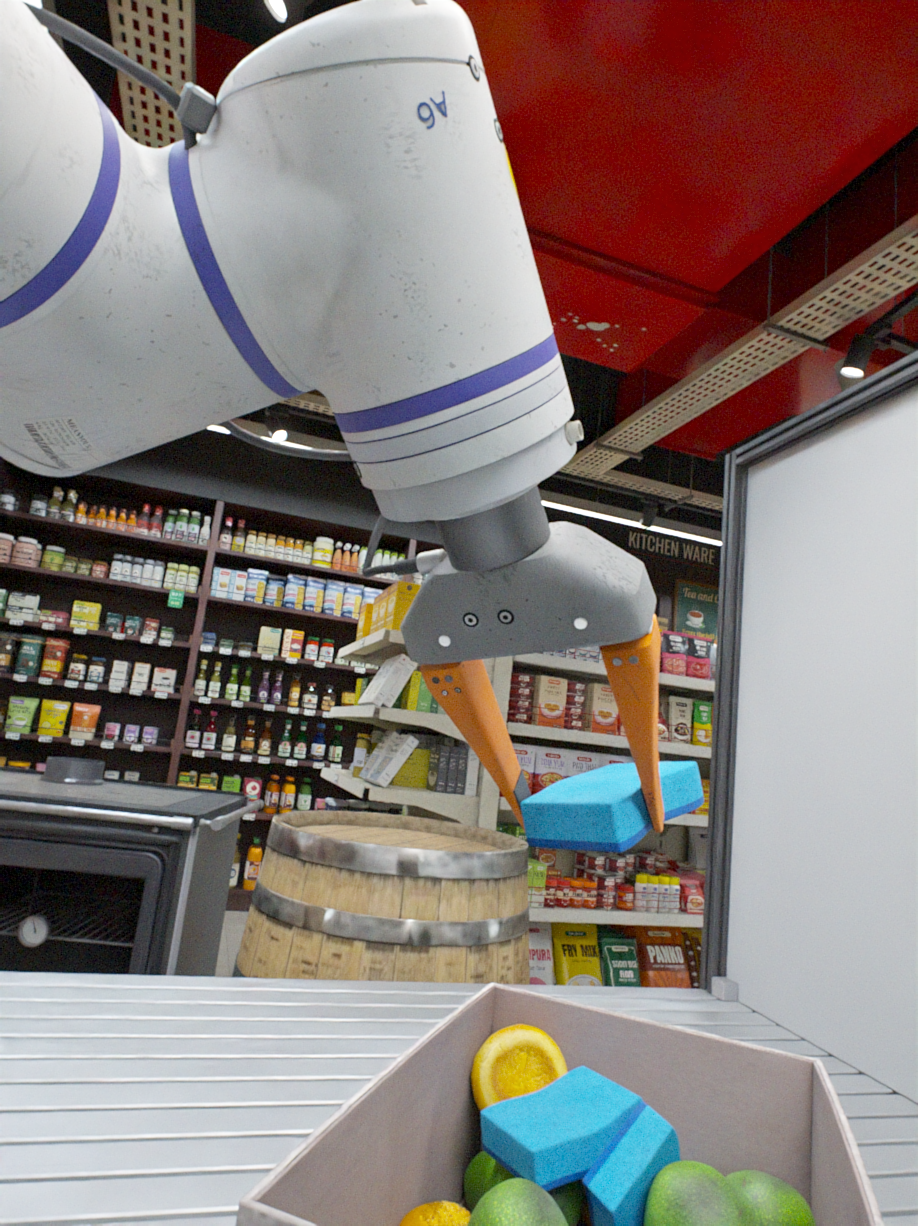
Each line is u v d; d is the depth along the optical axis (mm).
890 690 955
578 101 2113
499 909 1500
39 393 269
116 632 4205
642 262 2760
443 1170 516
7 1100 630
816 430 1151
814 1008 993
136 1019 828
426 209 247
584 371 5030
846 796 997
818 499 1138
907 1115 806
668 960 2673
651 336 3143
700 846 3011
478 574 338
